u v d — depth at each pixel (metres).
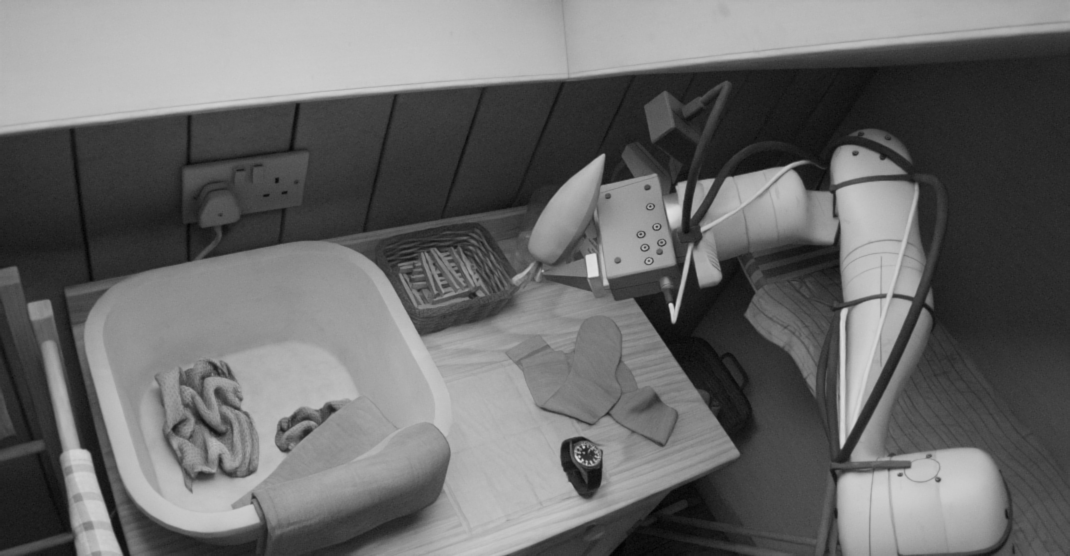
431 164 1.093
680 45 0.695
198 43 0.636
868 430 0.548
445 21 0.752
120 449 0.721
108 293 0.823
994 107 1.295
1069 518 1.204
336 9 0.694
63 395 0.744
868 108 1.507
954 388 1.320
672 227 0.706
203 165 0.891
